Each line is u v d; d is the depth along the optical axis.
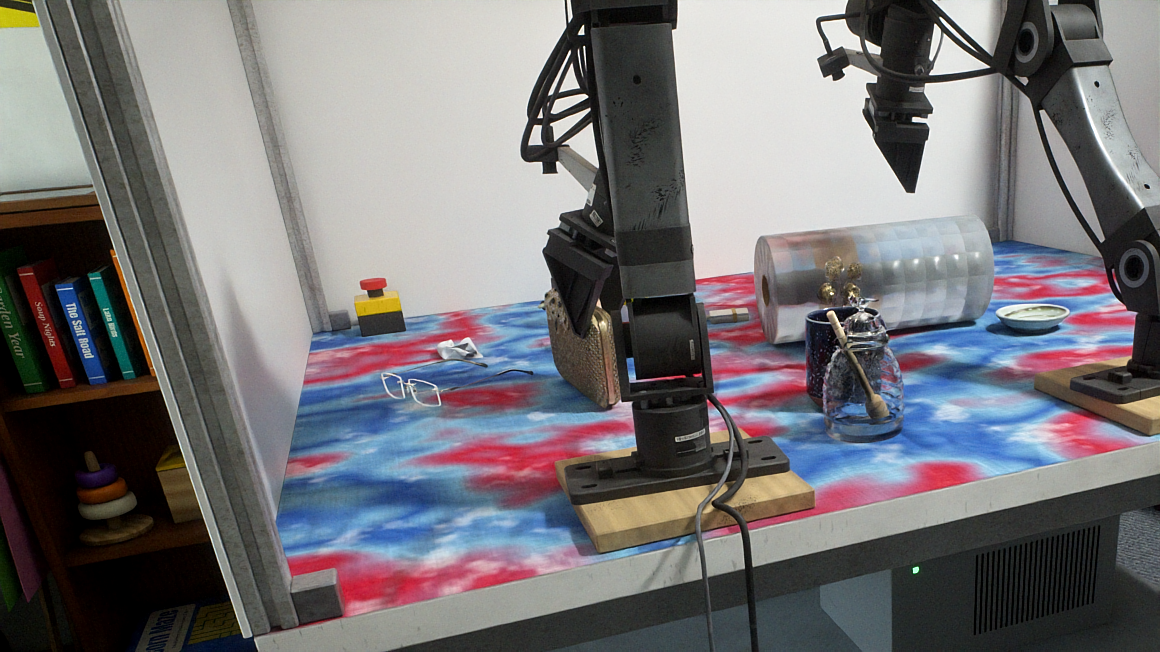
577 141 1.663
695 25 1.662
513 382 1.243
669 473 0.819
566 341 1.115
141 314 0.580
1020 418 0.988
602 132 0.796
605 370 1.078
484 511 0.856
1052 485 0.880
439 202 1.622
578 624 0.772
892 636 1.521
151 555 2.161
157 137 0.567
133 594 2.178
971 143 1.922
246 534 0.654
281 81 1.482
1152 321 0.970
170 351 0.593
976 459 0.893
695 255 1.809
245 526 0.652
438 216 1.629
